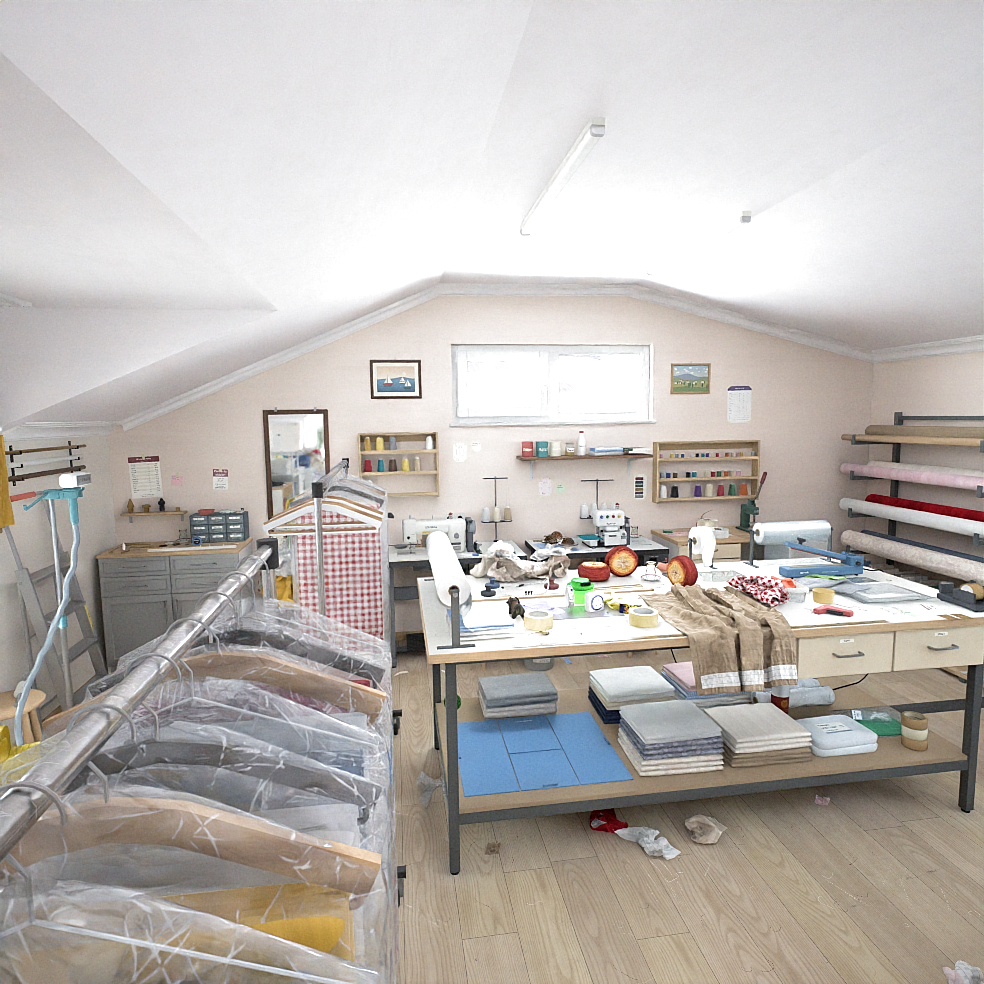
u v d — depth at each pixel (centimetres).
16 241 199.7
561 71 180.1
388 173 214.1
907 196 269.9
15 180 149.3
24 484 347.9
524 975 198.4
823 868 243.1
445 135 203.7
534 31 160.9
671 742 260.4
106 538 443.9
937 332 439.5
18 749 202.8
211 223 191.4
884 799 285.6
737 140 229.9
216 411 459.9
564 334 492.2
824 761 270.0
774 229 332.1
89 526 419.9
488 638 238.7
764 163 252.3
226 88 130.5
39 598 359.0
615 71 180.9
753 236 347.0
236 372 452.1
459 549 457.2
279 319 354.1
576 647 232.5
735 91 194.2
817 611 263.1
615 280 470.6
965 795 274.3
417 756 327.2
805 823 269.8
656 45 168.5
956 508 440.6
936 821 269.9
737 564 351.9
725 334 511.9
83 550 410.9
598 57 173.5
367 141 183.3
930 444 433.7
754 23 160.0
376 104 164.4
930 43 171.1
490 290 477.8
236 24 113.8
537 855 252.4
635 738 269.3
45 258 220.9
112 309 319.9
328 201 215.1
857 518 547.3
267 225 212.3
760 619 249.4
